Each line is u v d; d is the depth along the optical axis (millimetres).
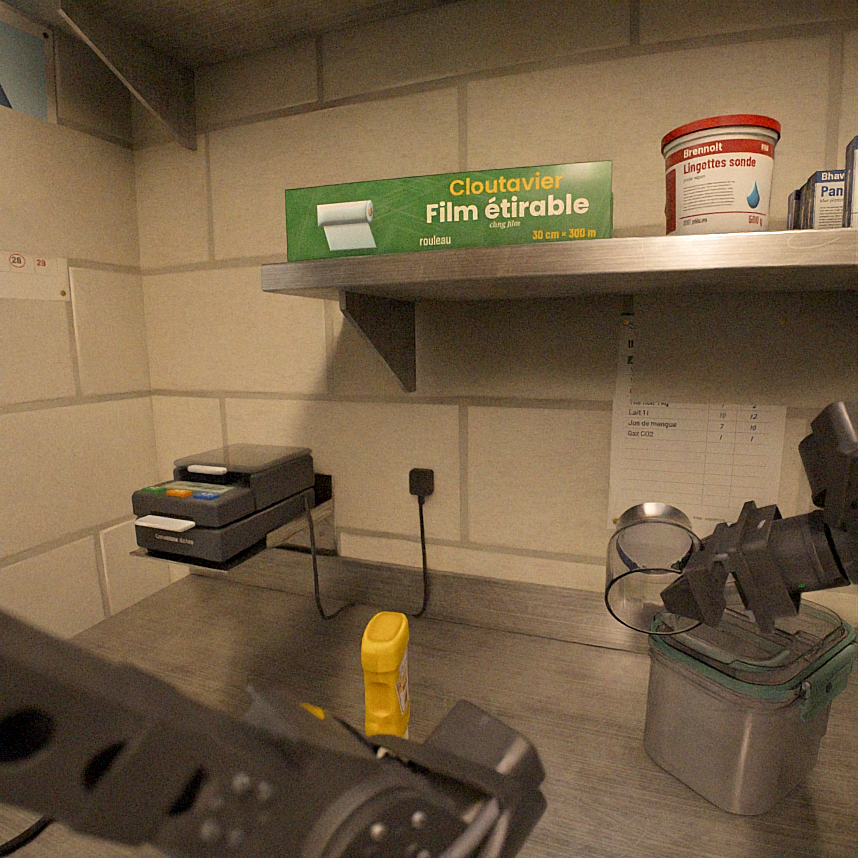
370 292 611
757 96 601
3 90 714
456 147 734
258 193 853
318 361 864
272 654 744
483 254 489
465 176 505
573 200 484
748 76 601
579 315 713
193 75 848
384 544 874
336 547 911
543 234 495
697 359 671
